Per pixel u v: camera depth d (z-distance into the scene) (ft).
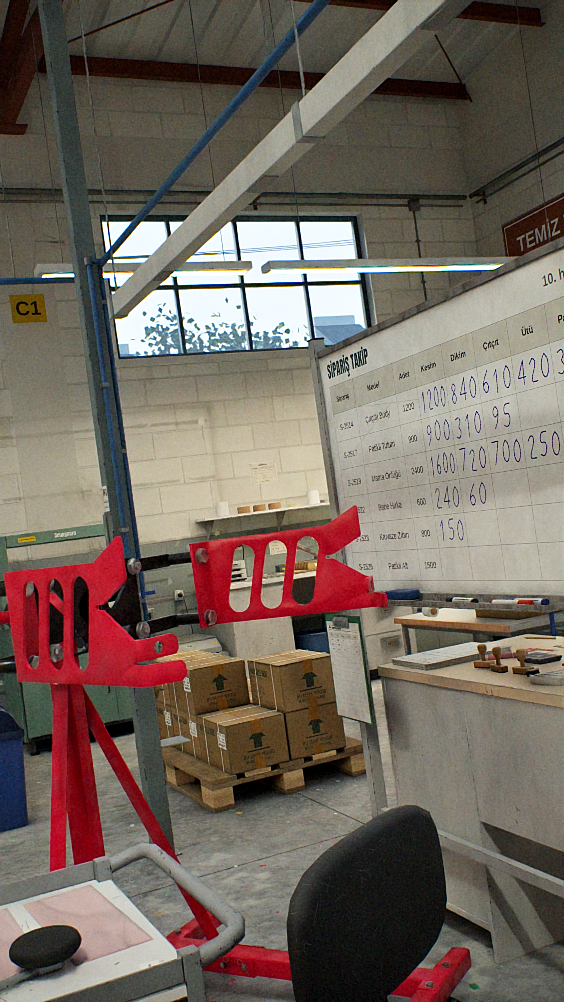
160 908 10.950
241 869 11.840
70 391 23.013
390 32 5.556
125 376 23.578
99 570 5.953
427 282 27.282
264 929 10.007
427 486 8.453
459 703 8.687
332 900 3.618
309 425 25.488
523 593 7.442
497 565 7.691
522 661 8.487
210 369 24.479
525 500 7.292
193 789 15.532
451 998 7.611
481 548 7.854
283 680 14.923
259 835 13.035
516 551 7.457
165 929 10.347
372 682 23.279
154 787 12.667
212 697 15.812
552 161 24.894
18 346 22.589
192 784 15.848
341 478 9.837
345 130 26.550
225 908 3.909
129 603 8.442
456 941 9.153
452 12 5.183
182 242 8.901
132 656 5.788
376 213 26.762
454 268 21.689
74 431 22.986
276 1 22.484
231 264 19.282
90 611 6.060
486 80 26.827
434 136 27.719
